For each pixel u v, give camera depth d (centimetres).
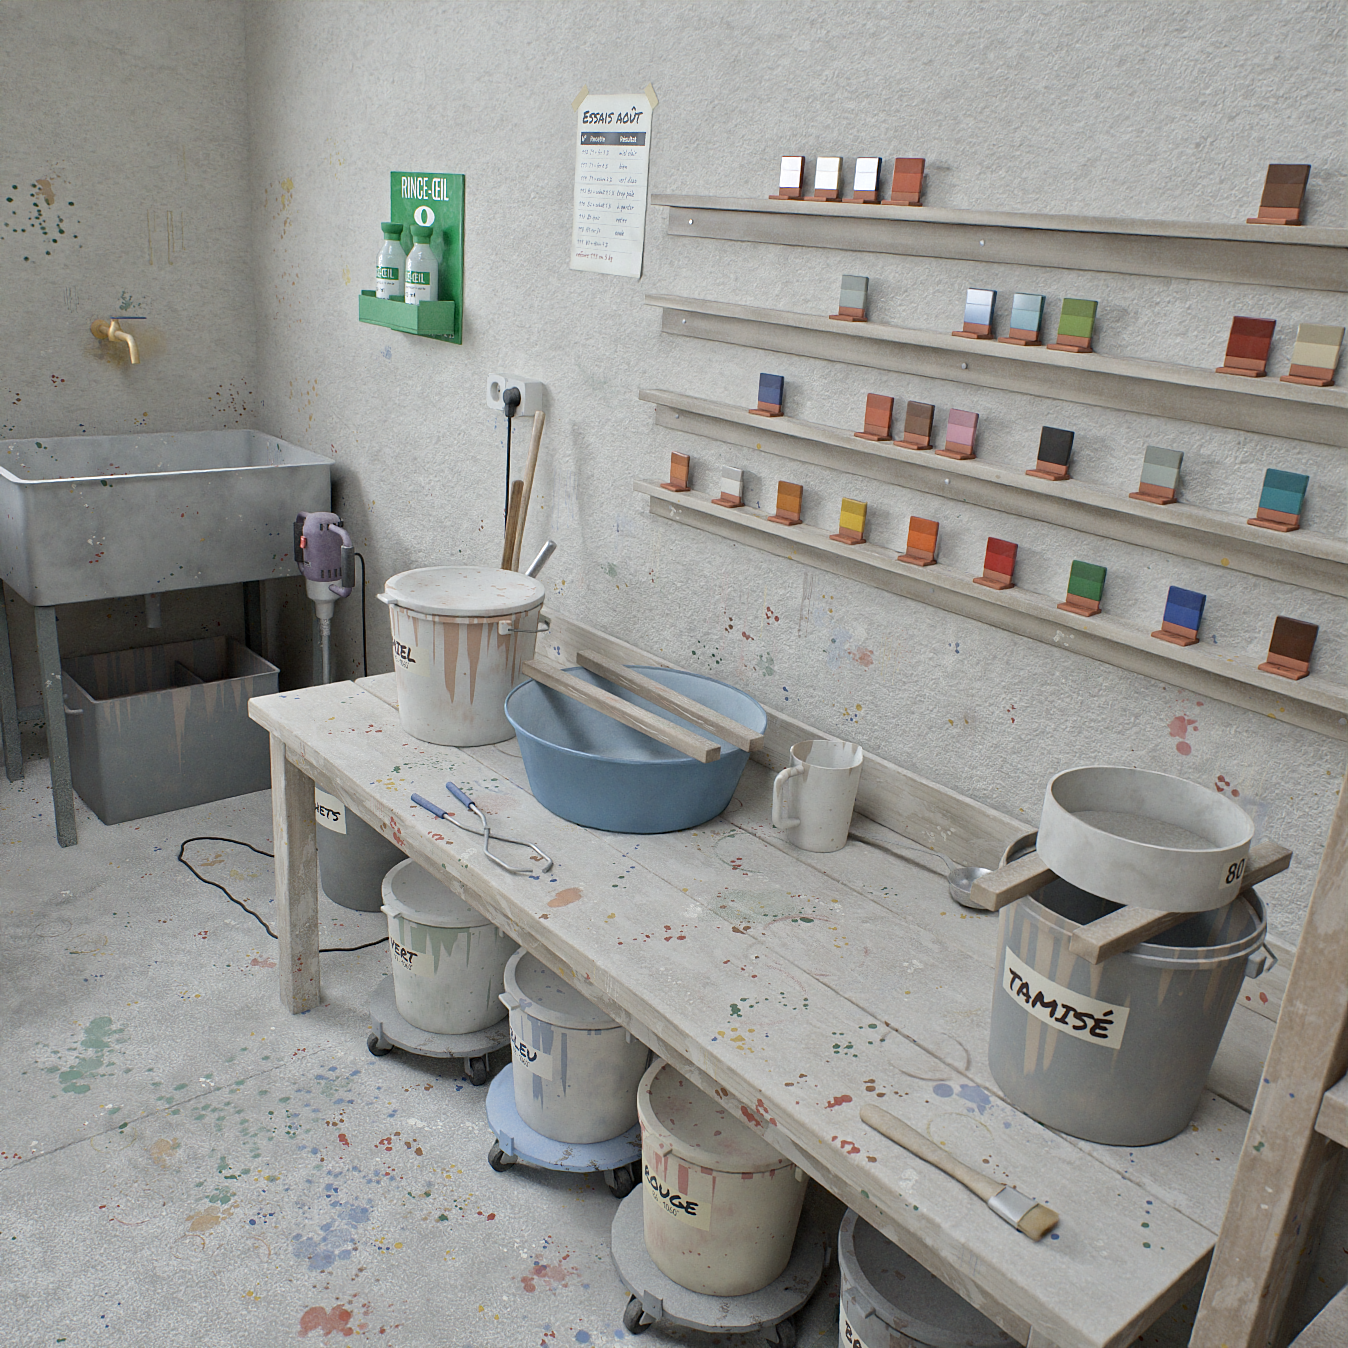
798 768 182.7
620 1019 159.5
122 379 330.5
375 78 279.9
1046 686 174.1
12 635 332.1
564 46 229.0
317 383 326.1
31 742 343.6
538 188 241.9
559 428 249.7
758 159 198.0
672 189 213.9
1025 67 161.0
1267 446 145.9
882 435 185.5
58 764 294.9
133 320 327.9
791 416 201.8
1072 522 165.9
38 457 316.4
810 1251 187.7
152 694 309.9
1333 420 139.2
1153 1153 129.6
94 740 307.5
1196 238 146.7
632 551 238.6
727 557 218.8
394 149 278.8
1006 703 179.6
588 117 227.2
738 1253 175.0
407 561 305.6
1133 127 151.6
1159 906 121.7
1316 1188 145.4
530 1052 201.5
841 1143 127.7
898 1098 135.0
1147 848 120.2
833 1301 189.8
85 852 300.4
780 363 201.7
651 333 224.1
